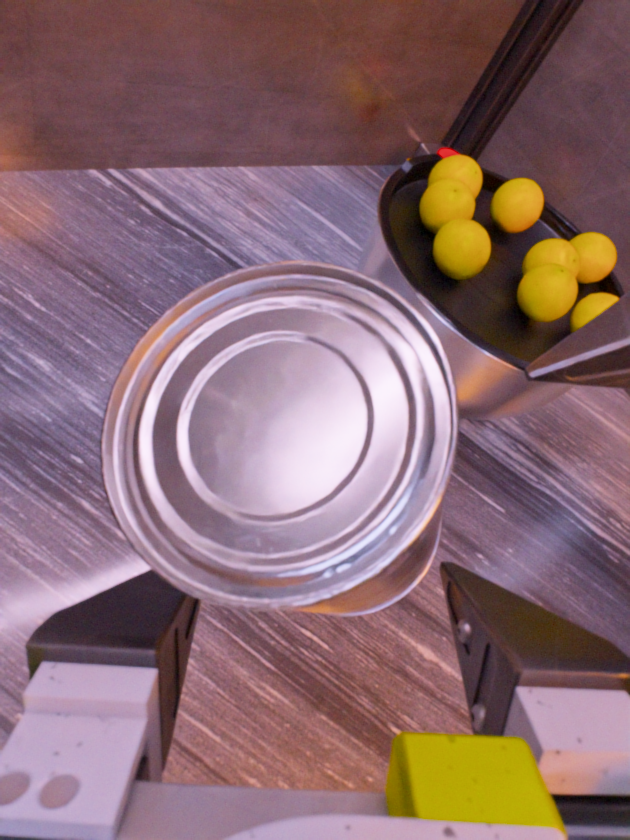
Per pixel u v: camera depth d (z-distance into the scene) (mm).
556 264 417
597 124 602
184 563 108
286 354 121
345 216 635
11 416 379
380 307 120
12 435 373
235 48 492
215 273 517
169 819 86
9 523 344
